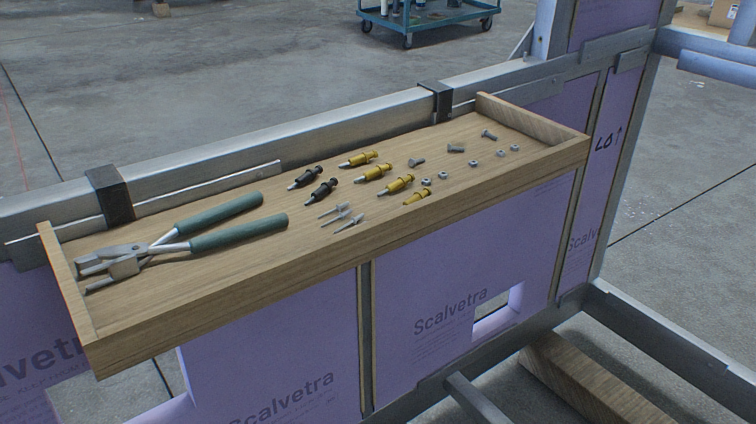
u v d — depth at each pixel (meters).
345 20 4.339
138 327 0.451
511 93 0.914
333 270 0.556
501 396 1.389
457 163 0.734
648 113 2.830
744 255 1.863
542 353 1.390
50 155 2.466
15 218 0.560
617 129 1.184
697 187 2.226
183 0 4.858
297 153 0.724
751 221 2.027
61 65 3.442
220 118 2.797
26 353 0.632
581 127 1.098
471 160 0.729
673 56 1.096
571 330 1.576
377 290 0.952
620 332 1.430
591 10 0.950
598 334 1.564
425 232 0.615
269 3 4.791
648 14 1.056
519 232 1.141
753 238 1.942
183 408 0.825
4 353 0.617
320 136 0.733
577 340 1.545
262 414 0.920
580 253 1.350
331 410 1.031
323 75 3.316
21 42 3.817
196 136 2.625
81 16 4.389
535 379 1.433
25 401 0.658
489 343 1.269
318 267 0.541
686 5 3.820
